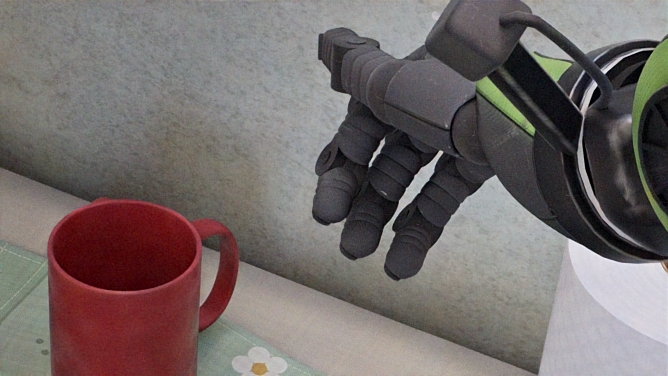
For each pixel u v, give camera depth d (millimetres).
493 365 989
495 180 938
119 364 850
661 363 668
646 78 425
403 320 1019
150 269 909
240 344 953
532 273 966
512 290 978
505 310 988
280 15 923
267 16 926
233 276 935
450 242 973
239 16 933
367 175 614
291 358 952
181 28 951
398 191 615
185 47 958
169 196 1027
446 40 407
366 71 560
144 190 1031
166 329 850
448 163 616
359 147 600
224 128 982
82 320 834
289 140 971
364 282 1013
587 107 468
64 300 834
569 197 471
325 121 954
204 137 991
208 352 943
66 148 1034
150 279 913
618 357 678
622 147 445
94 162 1033
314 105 950
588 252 700
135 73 981
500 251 965
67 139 1030
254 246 1026
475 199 950
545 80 444
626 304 677
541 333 989
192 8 940
